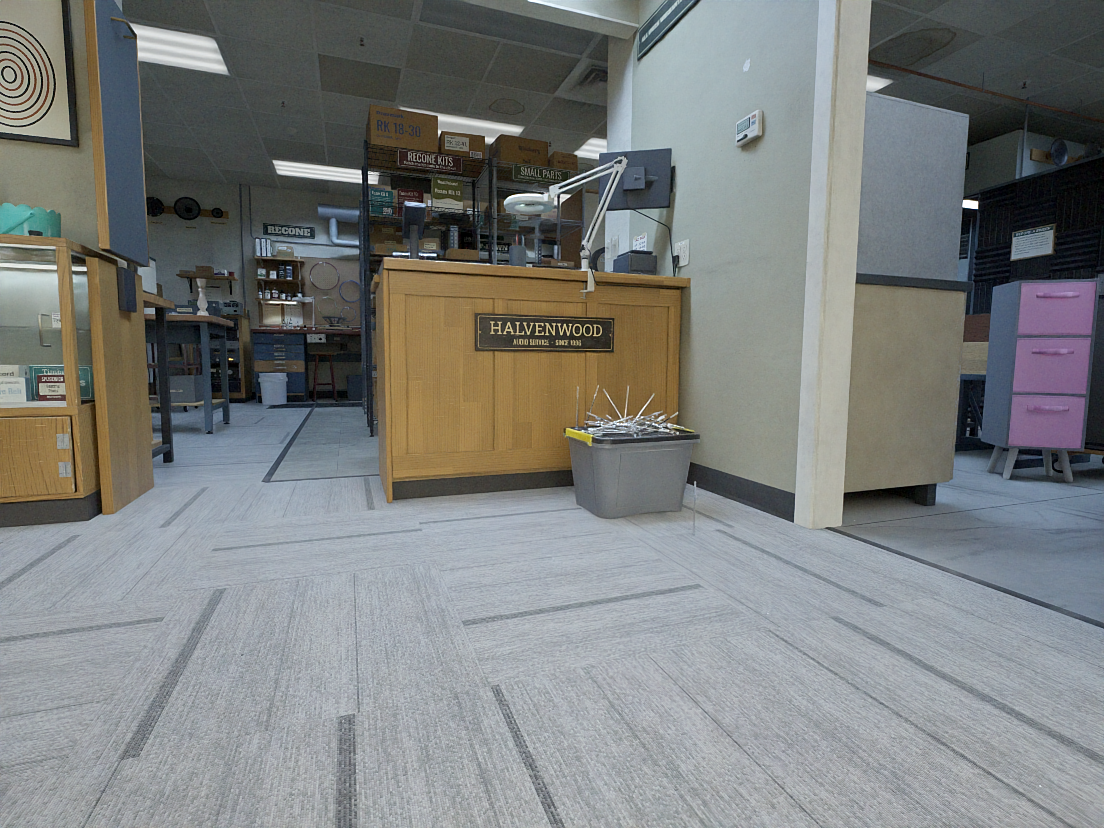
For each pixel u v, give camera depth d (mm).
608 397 2228
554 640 1112
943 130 2014
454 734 833
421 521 1913
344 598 1299
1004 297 2684
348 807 696
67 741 812
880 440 2039
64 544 1655
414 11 3461
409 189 4278
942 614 1239
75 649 1065
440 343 2168
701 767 769
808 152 1841
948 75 4191
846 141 1760
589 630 1154
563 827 669
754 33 2067
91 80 1853
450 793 720
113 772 752
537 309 2293
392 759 780
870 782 744
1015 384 2603
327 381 7547
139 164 2216
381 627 1161
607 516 1958
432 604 1271
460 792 722
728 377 2254
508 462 2293
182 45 3850
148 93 4574
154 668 1002
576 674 993
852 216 1795
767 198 2024
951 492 2392
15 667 1002
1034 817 689
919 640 1123
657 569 1492
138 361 2240
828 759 786
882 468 2055
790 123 1912
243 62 4078
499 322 2220
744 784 739
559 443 2379
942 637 1136
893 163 1944
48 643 1087
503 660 1037
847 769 767
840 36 1717
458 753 793
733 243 2206
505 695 930
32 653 1050
